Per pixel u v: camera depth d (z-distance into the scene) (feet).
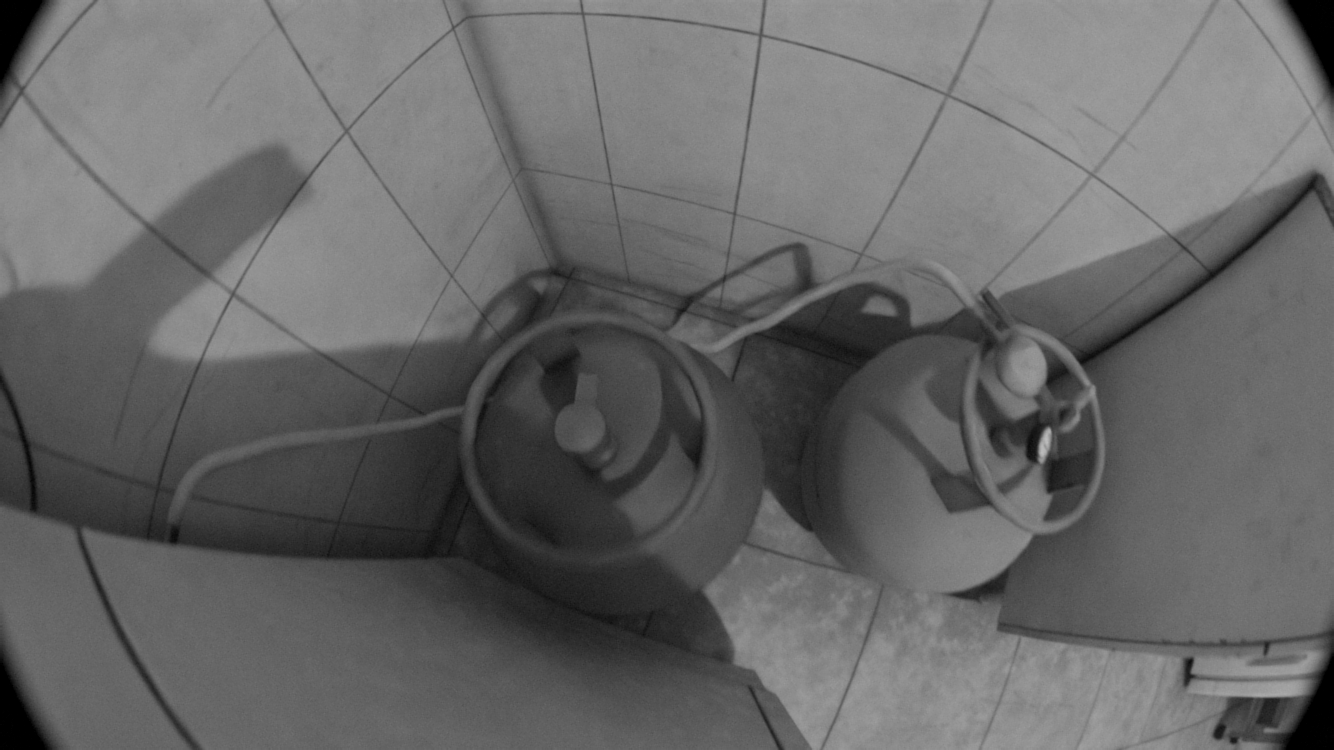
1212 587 0.577
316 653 0.657
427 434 2.217
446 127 1.589
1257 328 0.591
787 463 2.656
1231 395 0.723
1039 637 1.467
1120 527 1.229
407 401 1.975
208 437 0.898
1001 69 0.910
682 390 1.500
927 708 2.023
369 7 0.921
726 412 1.559
